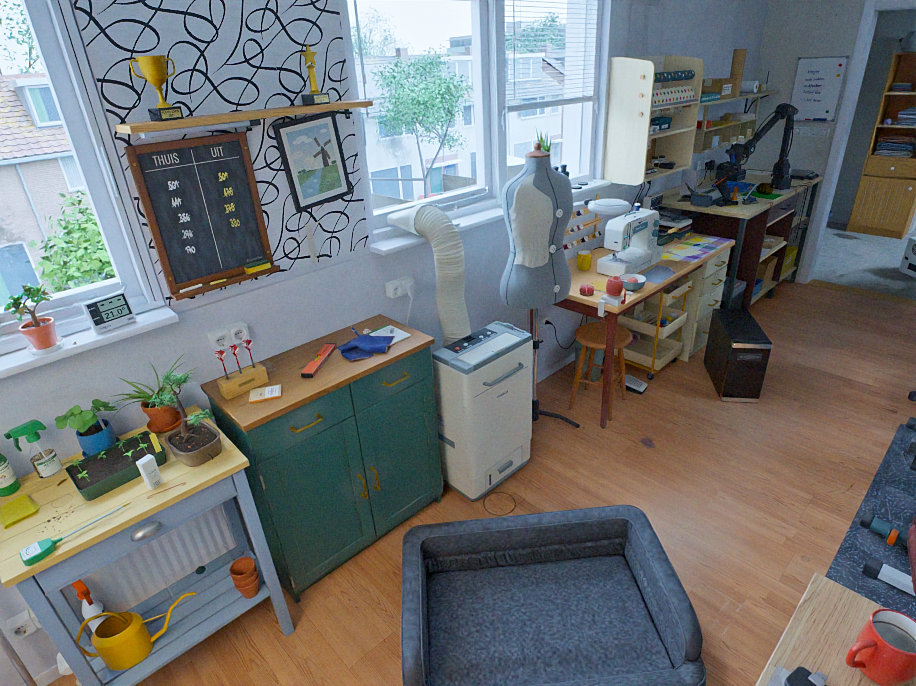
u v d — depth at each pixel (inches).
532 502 95.70
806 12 151.83
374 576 83.33
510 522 76.02
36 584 49.69
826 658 32.77
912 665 29.35
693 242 130.37
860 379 124.73
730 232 148.24
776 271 164.47
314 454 72.76
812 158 163.75
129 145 59.37
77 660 54.63
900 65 203.41
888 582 75.58
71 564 51.52
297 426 69.02
